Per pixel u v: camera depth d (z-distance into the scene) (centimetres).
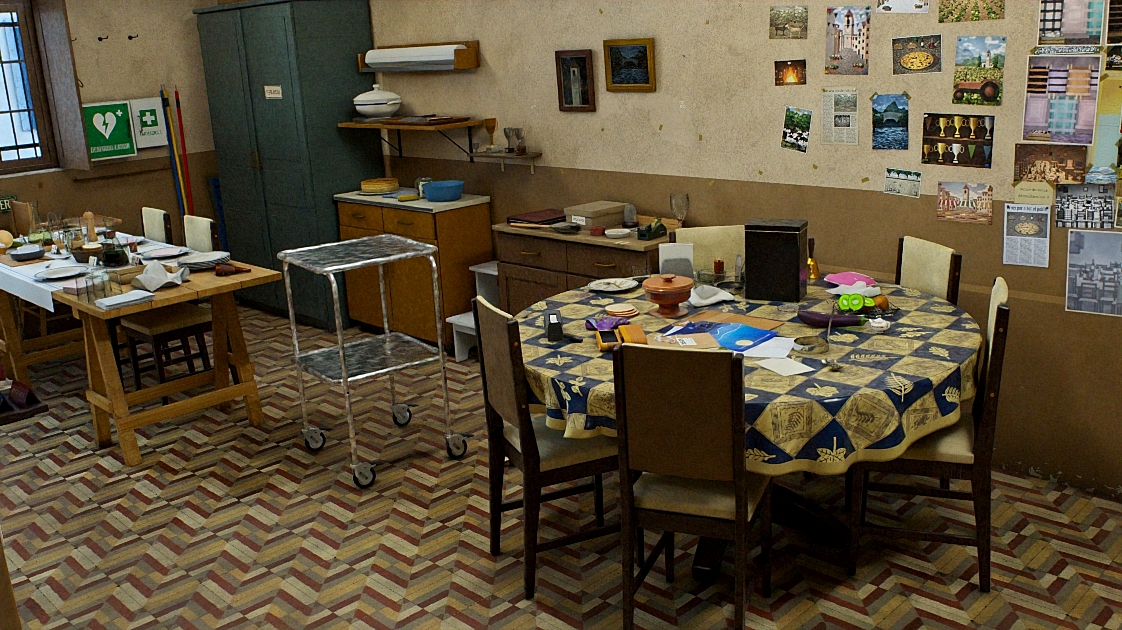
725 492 271.7
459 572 330.6
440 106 576.0
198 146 704.1
